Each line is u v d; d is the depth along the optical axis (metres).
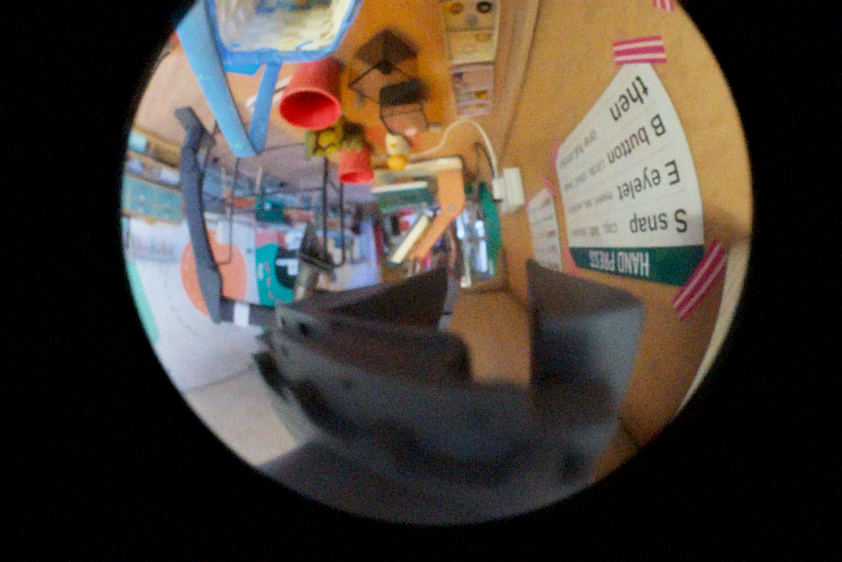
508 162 0.597
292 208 1.589
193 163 0.264
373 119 0.495
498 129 0.579
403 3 0.208
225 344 1.590
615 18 0.075
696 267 0.053
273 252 3.155
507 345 0.338
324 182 1.219
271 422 0.960
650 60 0.063
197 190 0.280
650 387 0.061
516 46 0.269
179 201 1.163
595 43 0.114
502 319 0.486
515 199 0.478
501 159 0.698
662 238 0.088
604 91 0.130
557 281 0.051
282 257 3.366
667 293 0.078
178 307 1.014
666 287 0.080
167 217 0.968
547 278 0.057
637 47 0.069
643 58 0.069
